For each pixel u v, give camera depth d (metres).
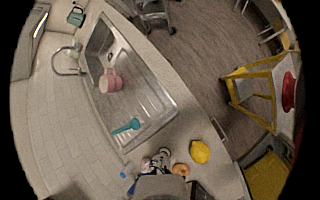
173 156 0.359
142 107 0.384
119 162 0.490
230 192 0.250
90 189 0.238
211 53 0.963
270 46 0.453
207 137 0.294
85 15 0.535
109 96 0.466
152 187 0.107
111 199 0.279
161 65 0.327
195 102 0.298
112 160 0.462
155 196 0.075
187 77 1.135
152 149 0.396
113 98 0.452
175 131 0.340
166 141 0.361
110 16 0.400
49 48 0.323
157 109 0.361
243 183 0.494
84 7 0.544
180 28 1.060
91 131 0.464
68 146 0.281
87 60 0.566
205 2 0.822
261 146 0.694
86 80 0.562
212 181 0.296
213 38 0.913
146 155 0.417
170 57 1.182
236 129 0.929
